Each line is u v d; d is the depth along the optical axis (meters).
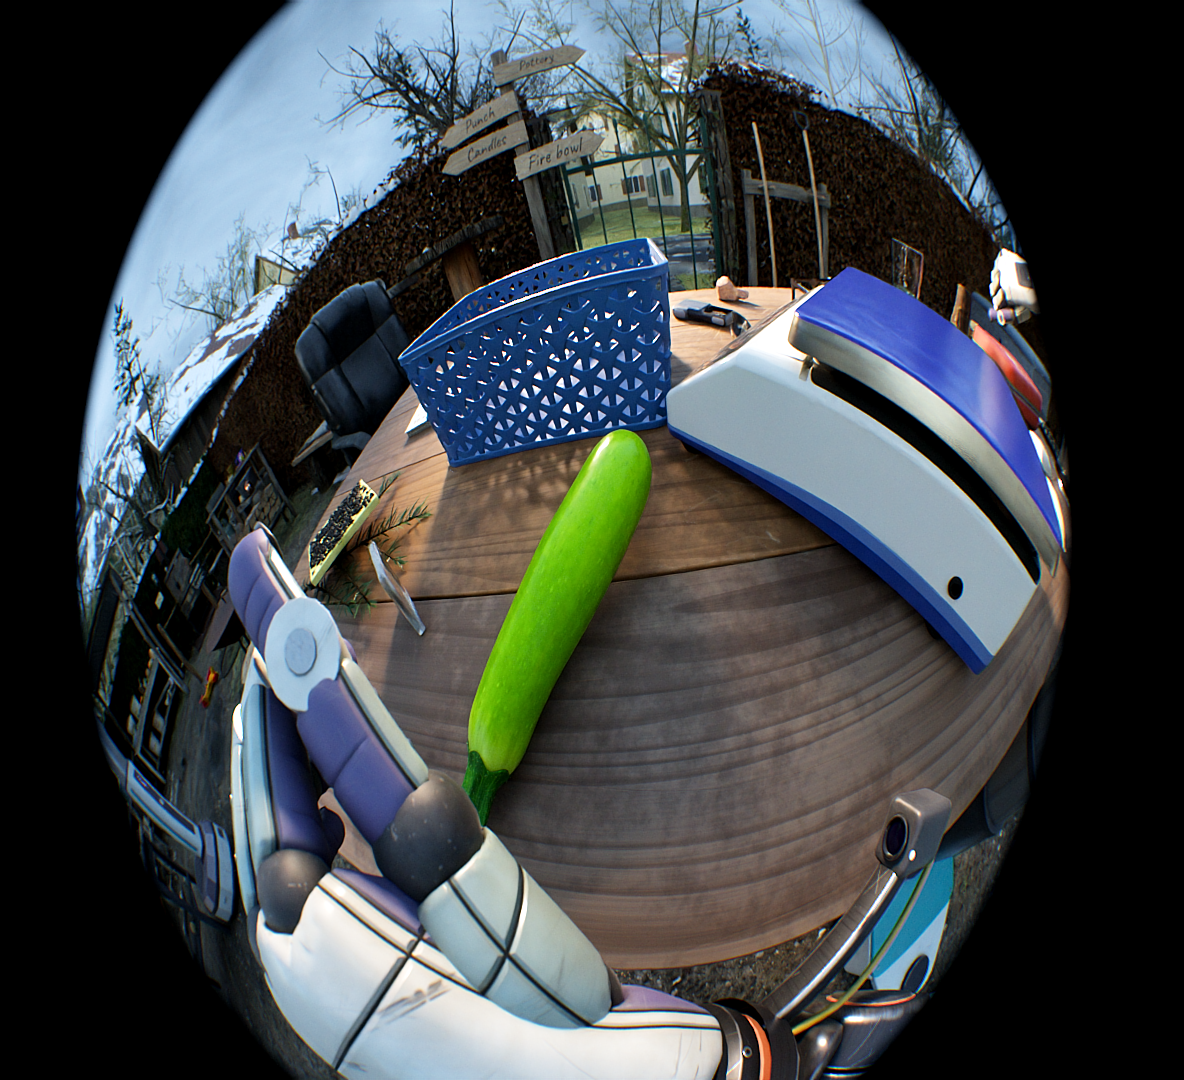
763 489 0.204
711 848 0.101
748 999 0.308
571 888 0.106
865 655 0.117
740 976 0.361
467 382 0.268
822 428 0.129
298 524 2.550
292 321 1.929
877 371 0.086
